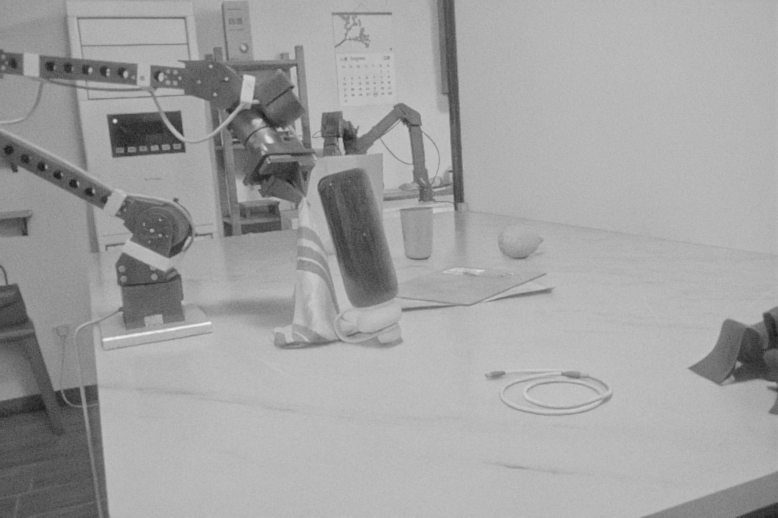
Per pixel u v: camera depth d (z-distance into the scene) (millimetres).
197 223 3156
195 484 631
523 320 1083
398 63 3757
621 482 584
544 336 995
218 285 1511
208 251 2001
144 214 1112
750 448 627
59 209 3233
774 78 1378
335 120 3161
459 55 2464
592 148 1891
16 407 3269
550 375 828
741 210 1487
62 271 3273
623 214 1815
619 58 1756
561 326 1037
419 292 1300
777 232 1416
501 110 2268
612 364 864
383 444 686
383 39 3703
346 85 3660
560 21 1944
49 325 3283
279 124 1100
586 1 1838
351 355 969
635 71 1712
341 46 3623
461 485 597
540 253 1623
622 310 1100
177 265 1801
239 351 1024
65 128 3198
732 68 1462
